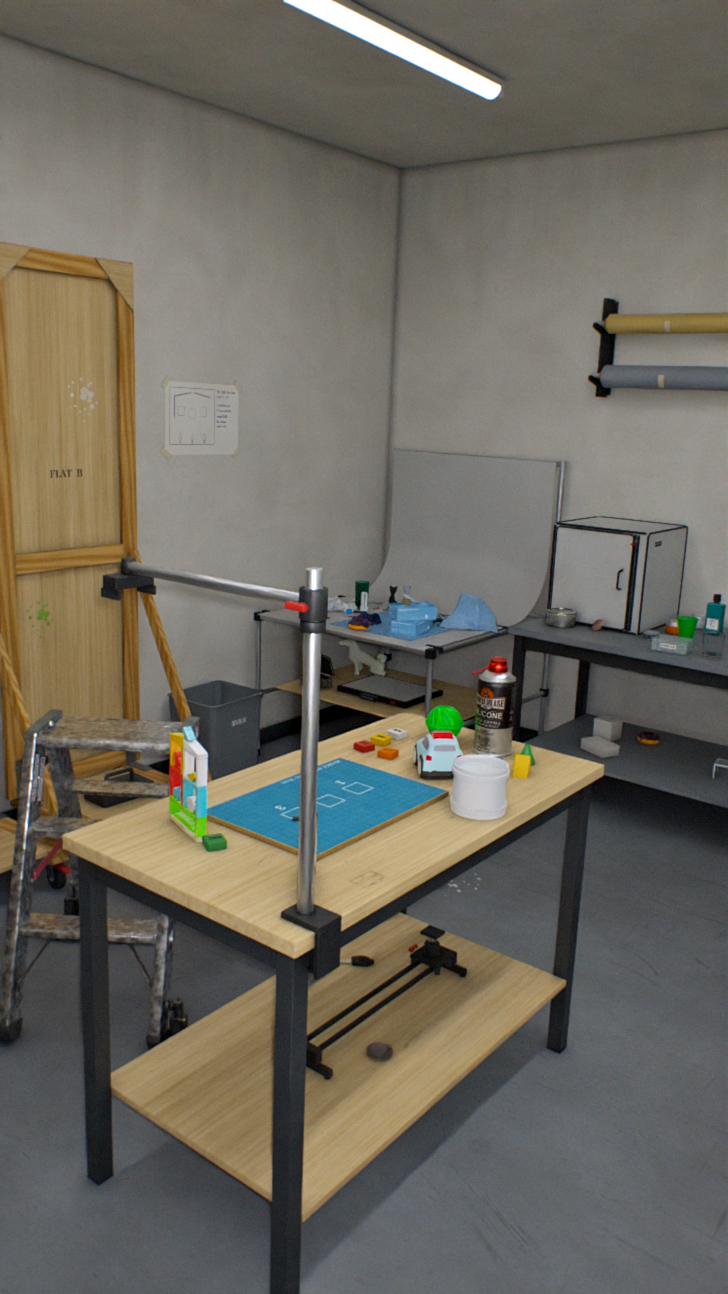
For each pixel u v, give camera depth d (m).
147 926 2.689
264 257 4.458
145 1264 2.000
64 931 2.648
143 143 3.867
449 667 5.392
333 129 4.375
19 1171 2.223
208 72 3.665
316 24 3.149
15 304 3.497
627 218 4.427
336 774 2.373
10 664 3.515
